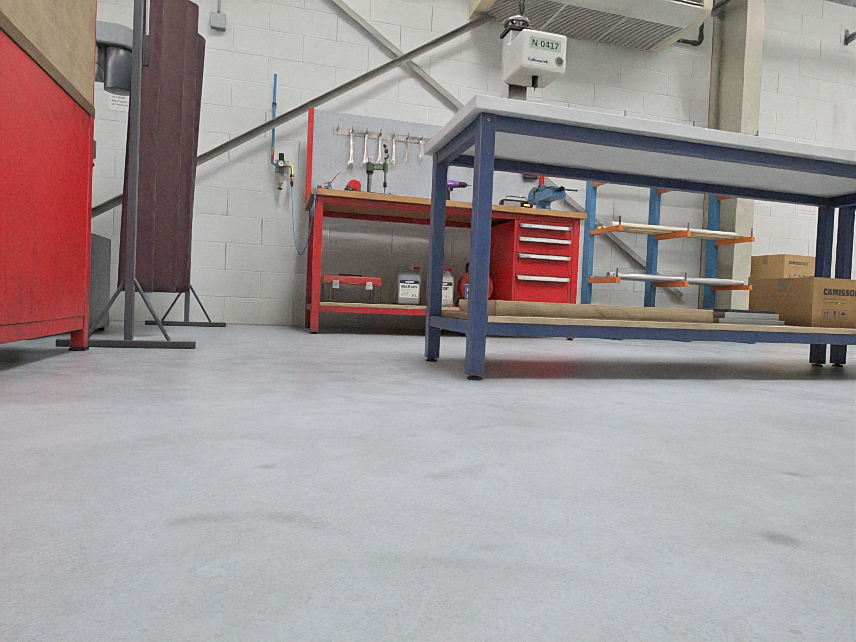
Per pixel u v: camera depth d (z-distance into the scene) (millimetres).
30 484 671
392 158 4217
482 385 1632
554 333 1804
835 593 490
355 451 875
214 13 4028
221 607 427
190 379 1511
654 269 4844
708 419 1262
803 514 682
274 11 4190
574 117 1758
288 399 1284
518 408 1296
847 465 919
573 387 1671
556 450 934
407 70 4475
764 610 457
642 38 4797
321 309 3505
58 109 1746
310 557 515
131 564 487
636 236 5093
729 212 5079
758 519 659
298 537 556
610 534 597
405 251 4522
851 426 1252
